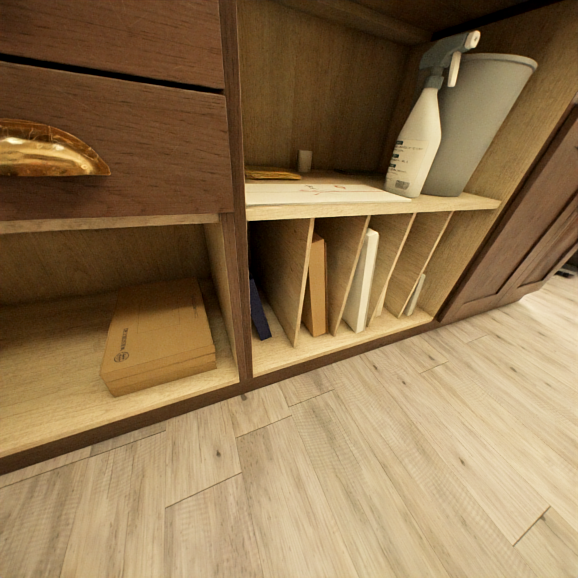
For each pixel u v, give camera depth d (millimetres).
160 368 487
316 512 434
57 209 223
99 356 564
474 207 542
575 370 787
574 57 434
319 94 684
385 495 464
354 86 709
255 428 548
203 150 242
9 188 202
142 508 419
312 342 662
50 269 672
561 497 486
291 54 605
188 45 195
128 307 588
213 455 496
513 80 417
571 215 718
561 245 860
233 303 406
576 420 634
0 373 508
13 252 616
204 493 443
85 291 746
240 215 318
